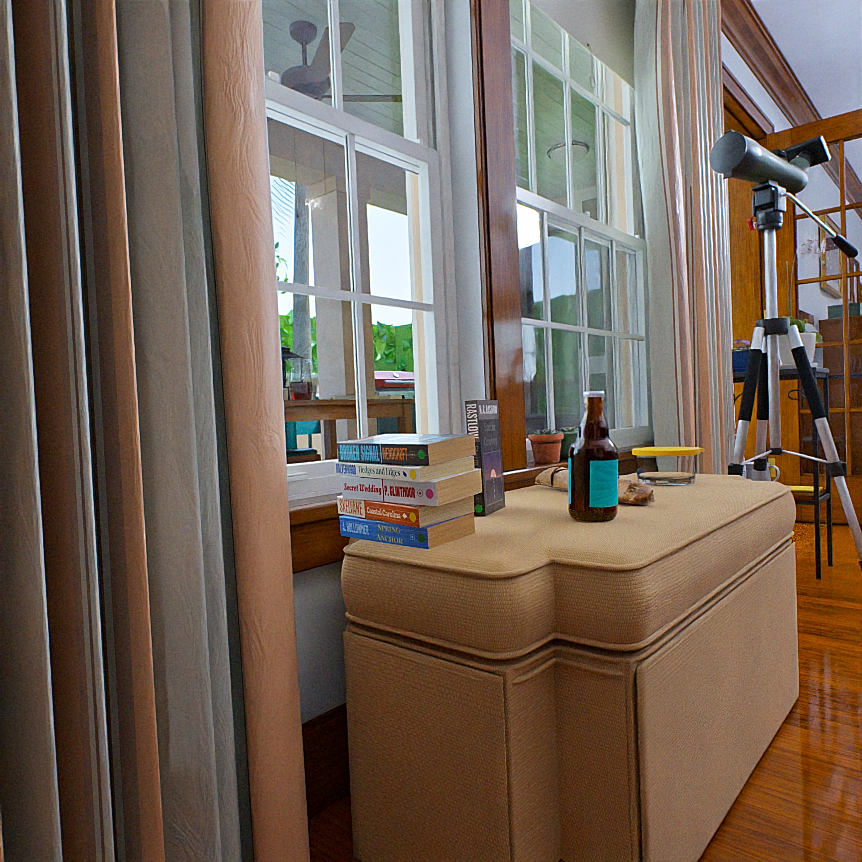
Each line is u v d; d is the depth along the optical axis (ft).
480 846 2.551
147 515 2.513
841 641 5.584
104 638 2.418
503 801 2.464
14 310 2.028
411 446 2.825
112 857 2.164
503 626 2.439
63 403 2.202
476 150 4.725
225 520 2.811
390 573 2.804
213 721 2.617
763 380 5.995
